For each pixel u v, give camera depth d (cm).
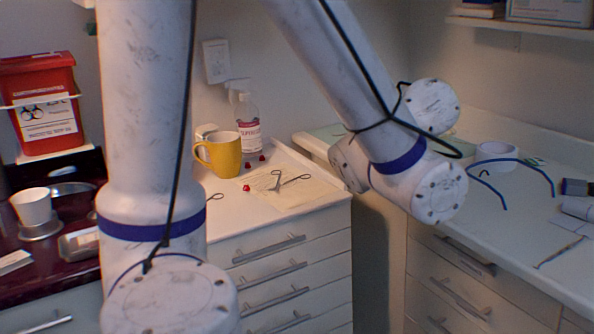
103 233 67.3
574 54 115.1
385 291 137.5
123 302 56.1
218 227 102.4
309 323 120.8
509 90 133.9
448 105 81.0
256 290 108.9
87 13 114.6
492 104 140.3
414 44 163.0
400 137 64.3
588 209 93.4
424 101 80.7
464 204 104.1
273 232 105.9
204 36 130.2
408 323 130.9
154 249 62.7
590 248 86.6
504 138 135.0
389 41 161.0
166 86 61.4
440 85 81.3
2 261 84.0
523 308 93.4
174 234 66.8
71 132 107.5
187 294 56.9
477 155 121.2
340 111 62.5
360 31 57.6
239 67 138.0
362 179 78.9
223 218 105.9
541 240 89.8
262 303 111.1
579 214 94.6
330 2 53.7
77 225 95.9
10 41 108.8
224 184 122.1
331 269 118.4
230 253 102.1
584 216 93.9
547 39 120.2
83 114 121.6
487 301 101.8
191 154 69.2
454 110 80.9
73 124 107.0
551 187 104.3
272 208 109.1
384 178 70.0
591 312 72.9
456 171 67.4
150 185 64.9
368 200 133.8
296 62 146.5
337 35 55.2
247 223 103.4
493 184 112.2
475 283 103.7
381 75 60.4
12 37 108.8
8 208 104.5
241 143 124.3
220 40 128.3
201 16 128.0
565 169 117.7
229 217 106.2
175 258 65.7
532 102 128.4
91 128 123.6
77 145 109.3
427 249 115.7
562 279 79.0
